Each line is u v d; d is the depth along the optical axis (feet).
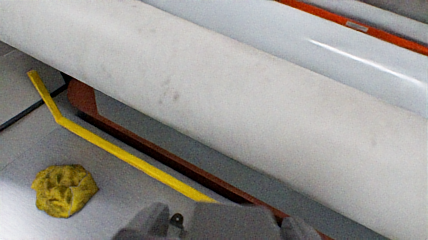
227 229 0.235
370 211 0.474
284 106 0.477
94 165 1.701
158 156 1.880
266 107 0.481
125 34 0.548
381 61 1.033
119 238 0.344
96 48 0.562
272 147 0.491
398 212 0.449
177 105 0.537
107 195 1.579
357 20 4.604
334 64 1.077
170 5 1.245
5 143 1.525
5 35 0.673
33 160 1.650
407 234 0.469
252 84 0.494
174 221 1.533
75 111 1.971
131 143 1.926
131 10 0.581
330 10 4.692
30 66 1.453
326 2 4.618
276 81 0.497
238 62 0.516
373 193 0.452
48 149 1.722
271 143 0.489
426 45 4.382
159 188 1.670
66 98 1.822
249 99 0.488
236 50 0.540
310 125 0.465
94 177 1.644
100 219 1.476
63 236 1.383
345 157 0.452
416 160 0.433
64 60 0.618
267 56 0.555
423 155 0.435
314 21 1.118
